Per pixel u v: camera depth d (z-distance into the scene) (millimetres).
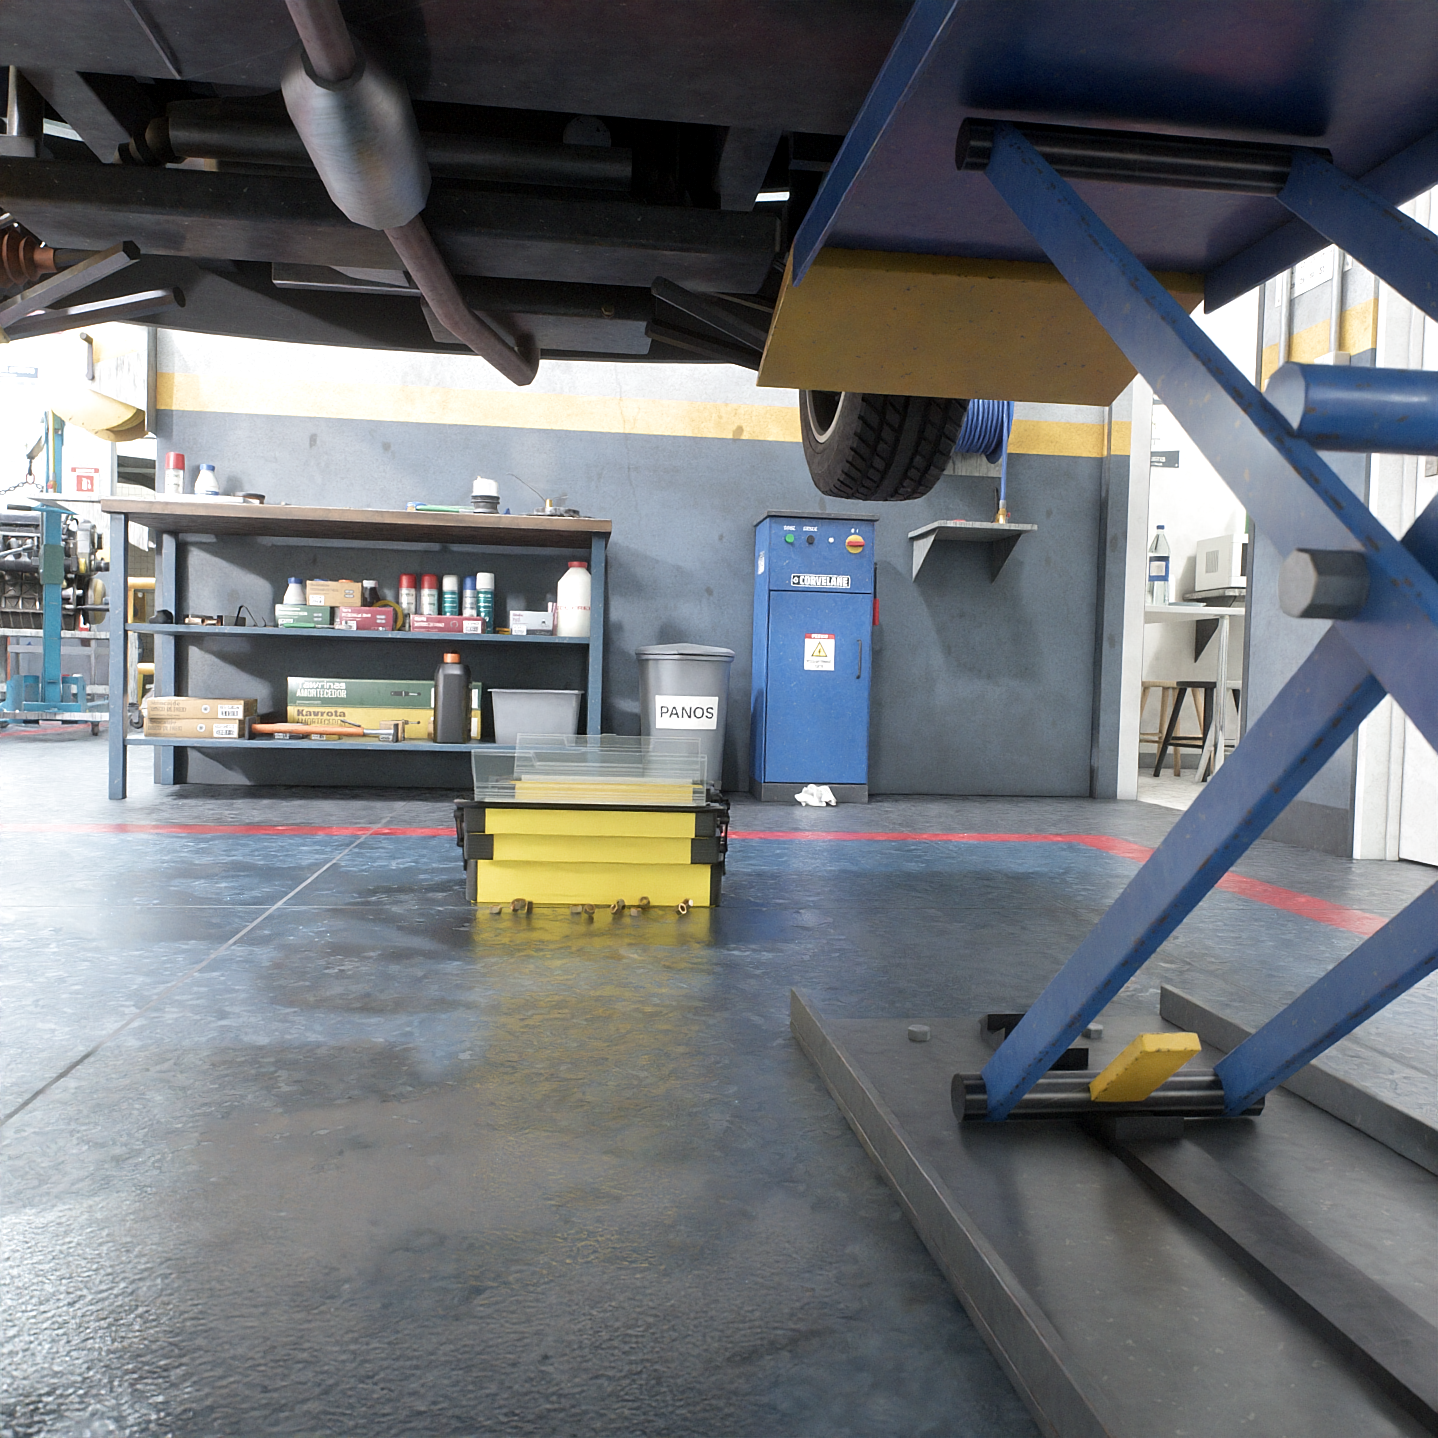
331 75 1156
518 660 4350
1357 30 926
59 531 6427
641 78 1338
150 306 1798
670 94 1373
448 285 1731
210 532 4133
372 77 1185
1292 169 1090
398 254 1714
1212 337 6402
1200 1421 668
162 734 3811
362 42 1178
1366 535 554
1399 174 1128
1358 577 545
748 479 4425
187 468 4182
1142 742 6083
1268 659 3471
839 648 4158
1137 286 782
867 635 4168
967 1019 1460
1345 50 955
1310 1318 770
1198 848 739
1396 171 1133
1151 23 924
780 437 4433
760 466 4428
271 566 4230
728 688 4152
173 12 1228
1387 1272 846
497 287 2024
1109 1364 722
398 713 4142
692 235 1665
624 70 1322
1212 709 5857
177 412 4170
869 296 1477
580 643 3885
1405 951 885
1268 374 3501
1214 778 722
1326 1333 754
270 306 2537
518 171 1693
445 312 1792
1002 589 4561
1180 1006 1447
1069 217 889
